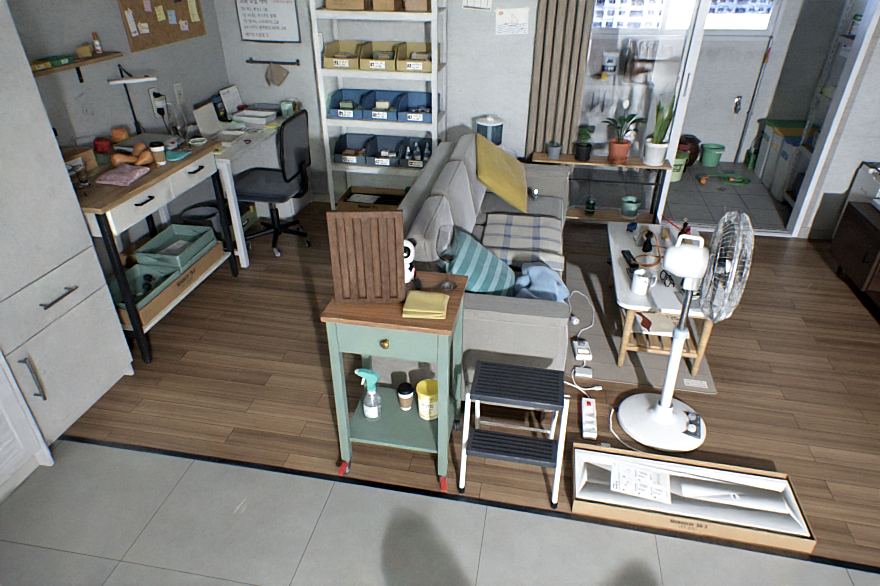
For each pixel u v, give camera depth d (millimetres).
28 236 2192
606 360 2945
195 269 3282
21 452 2227
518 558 2011
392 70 3770
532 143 4114
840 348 3047
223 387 2779
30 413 2246
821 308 3374
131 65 3400
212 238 3465
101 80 3191
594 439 2477
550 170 3688
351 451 2301
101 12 3152
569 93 3882
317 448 2443
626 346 2830
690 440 2433
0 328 2119
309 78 4272
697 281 2170
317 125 4444
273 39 4170
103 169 2876
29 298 2223
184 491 2258
